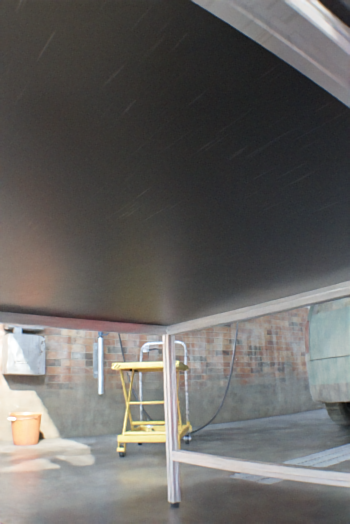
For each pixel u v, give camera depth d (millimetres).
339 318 3294
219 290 1083
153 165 468
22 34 276
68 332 4089
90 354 4168
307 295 1136
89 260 798
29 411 3644
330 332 3323
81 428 3895
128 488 1772
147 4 259
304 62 269
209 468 2182
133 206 572
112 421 4110
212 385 5006
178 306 1271
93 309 1273
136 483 1871
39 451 2875
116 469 2225
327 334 3344
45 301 1143
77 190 519
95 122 386
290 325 6204
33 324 1322
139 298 1142
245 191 539
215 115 383
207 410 4862
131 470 2192
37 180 488
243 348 5483
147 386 4465
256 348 5632
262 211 603
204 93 352
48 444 3273
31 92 338
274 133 413
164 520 1302
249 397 5321
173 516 1344
